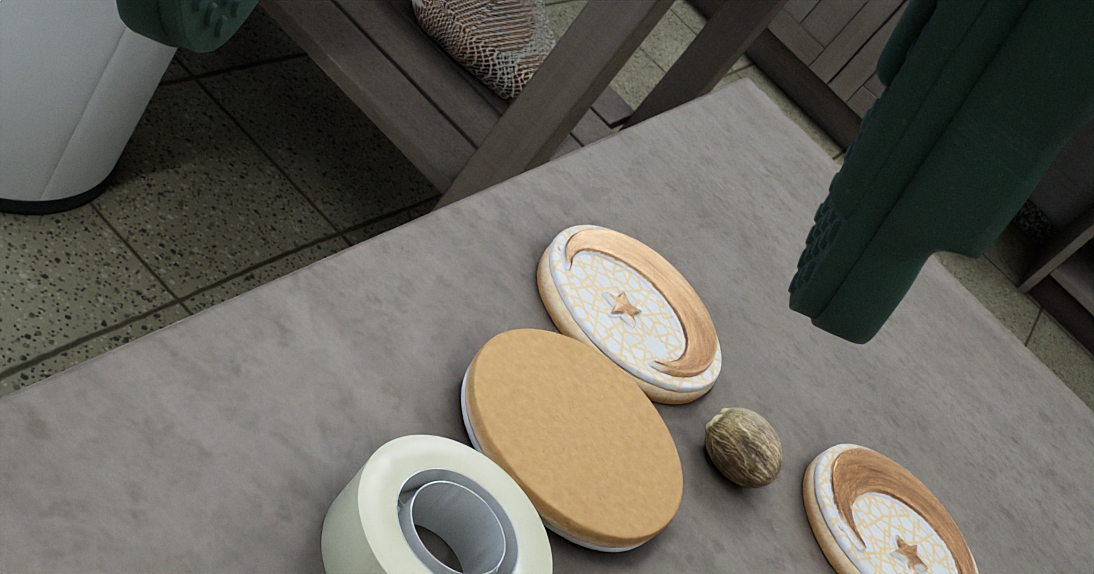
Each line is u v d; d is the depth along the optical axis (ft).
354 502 0.966
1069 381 9.261
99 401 0.965
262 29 6.185
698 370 1.415
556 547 1.149
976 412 1.860
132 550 0.895
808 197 2.039
